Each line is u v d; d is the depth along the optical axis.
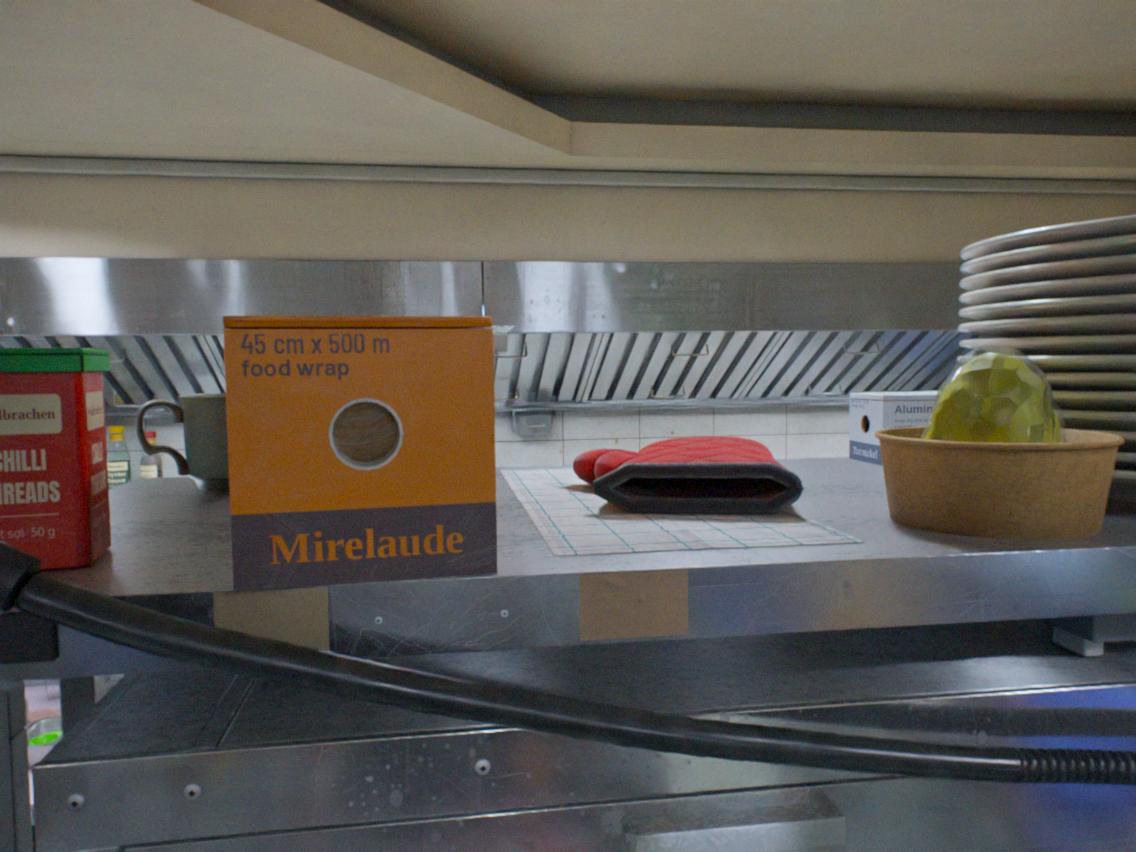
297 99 1.329
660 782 0.485
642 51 1.562
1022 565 0.503
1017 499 0.530
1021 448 0.521
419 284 1.799
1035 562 0.504
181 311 1.732
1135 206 2.044
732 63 1.631
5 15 1.009
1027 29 1.488
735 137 1.755
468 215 1.814
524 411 2.739
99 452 0.516
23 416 0.472
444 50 1.546
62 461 0.478
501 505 0.684
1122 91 1.845
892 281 1.956
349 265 1.775
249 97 1.318
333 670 0.413
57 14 1.007
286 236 1.762
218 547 0.538
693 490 0.725
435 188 1.800
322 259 1.776
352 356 0.438
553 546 0.525
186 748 0.451
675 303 1.884
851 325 1.949
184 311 1.733
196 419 0.760
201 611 0.435
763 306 1.914
